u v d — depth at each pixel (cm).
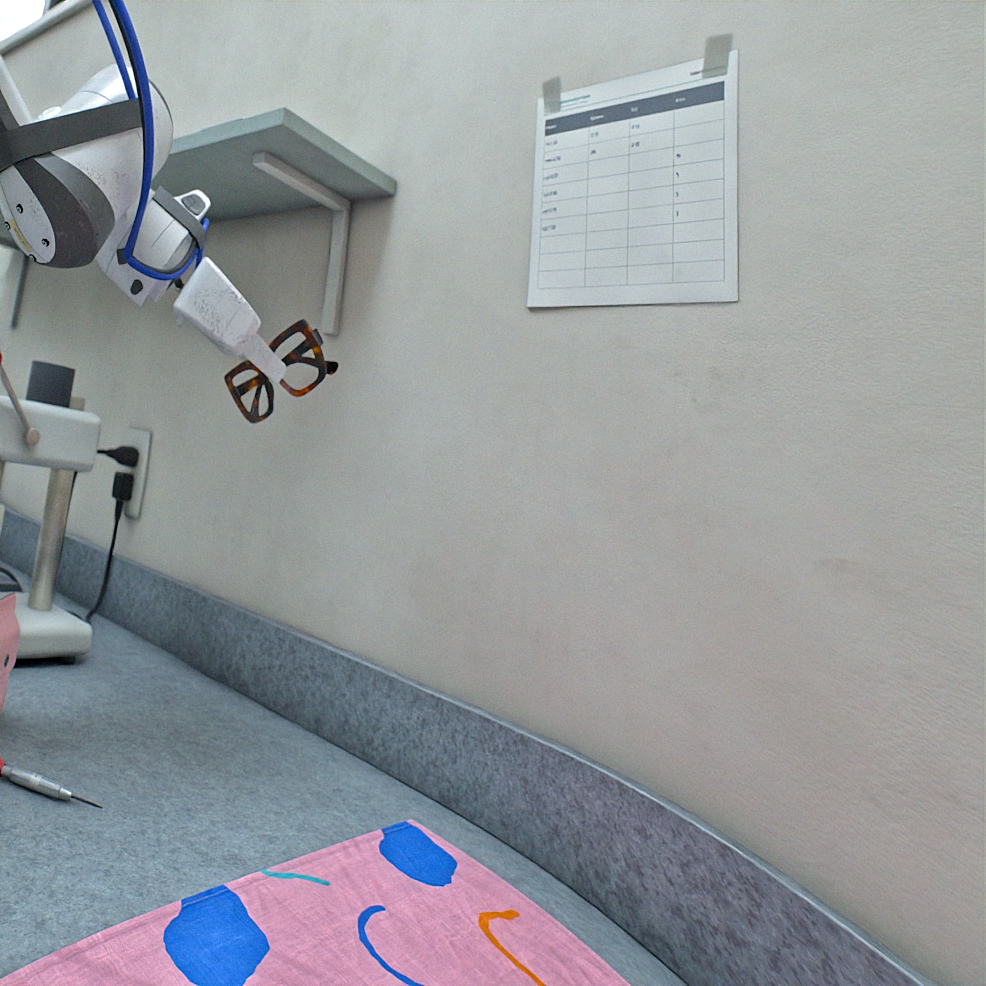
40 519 141.5
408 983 47.6
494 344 81.0
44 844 53.2
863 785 56.4
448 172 90.1
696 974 59.0
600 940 59.2
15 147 58.2
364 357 93.4
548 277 77.9
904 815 55.5
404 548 83.8
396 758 77.2
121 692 86.3
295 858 57.6
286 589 94.8
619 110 76.2
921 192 59.6
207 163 96.6
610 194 75.0
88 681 87.8
